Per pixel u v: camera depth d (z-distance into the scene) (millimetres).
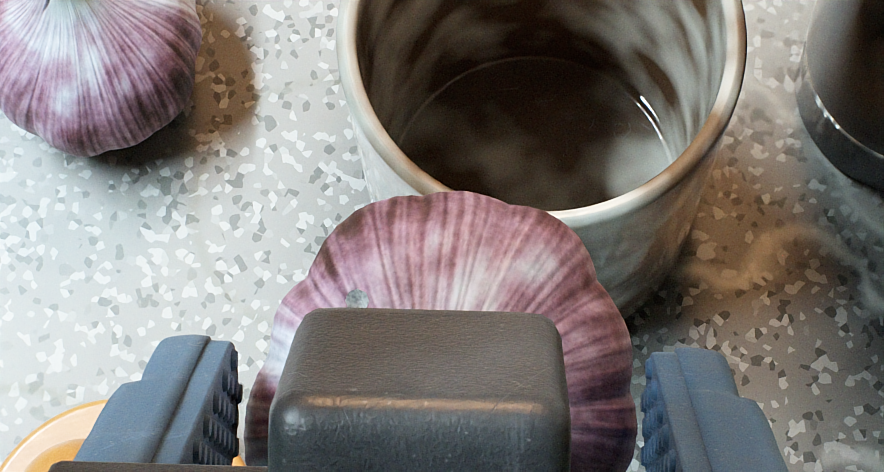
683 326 438
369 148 357
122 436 214
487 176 443
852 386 432
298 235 447
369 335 172
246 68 461
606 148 445
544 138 446
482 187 442
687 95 410
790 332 437
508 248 252
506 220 257
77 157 454
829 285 440
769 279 441
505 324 176
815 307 438
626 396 259
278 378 254
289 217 448
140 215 449
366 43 377
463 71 451
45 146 455
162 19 429
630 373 261
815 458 427
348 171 452
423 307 245
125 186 451
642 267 394
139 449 211
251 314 440
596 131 446
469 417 155
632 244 369
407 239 252
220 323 440
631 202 346
